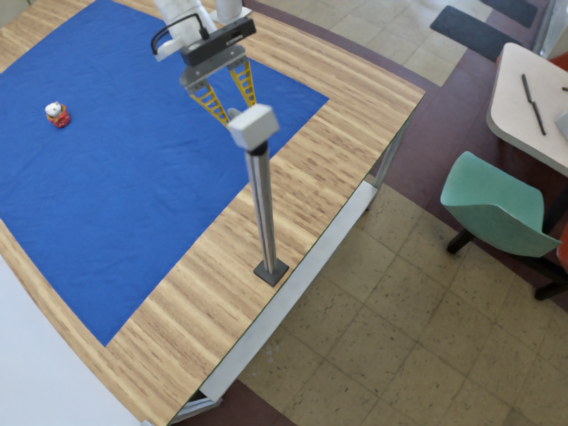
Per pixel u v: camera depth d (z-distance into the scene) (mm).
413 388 1424
